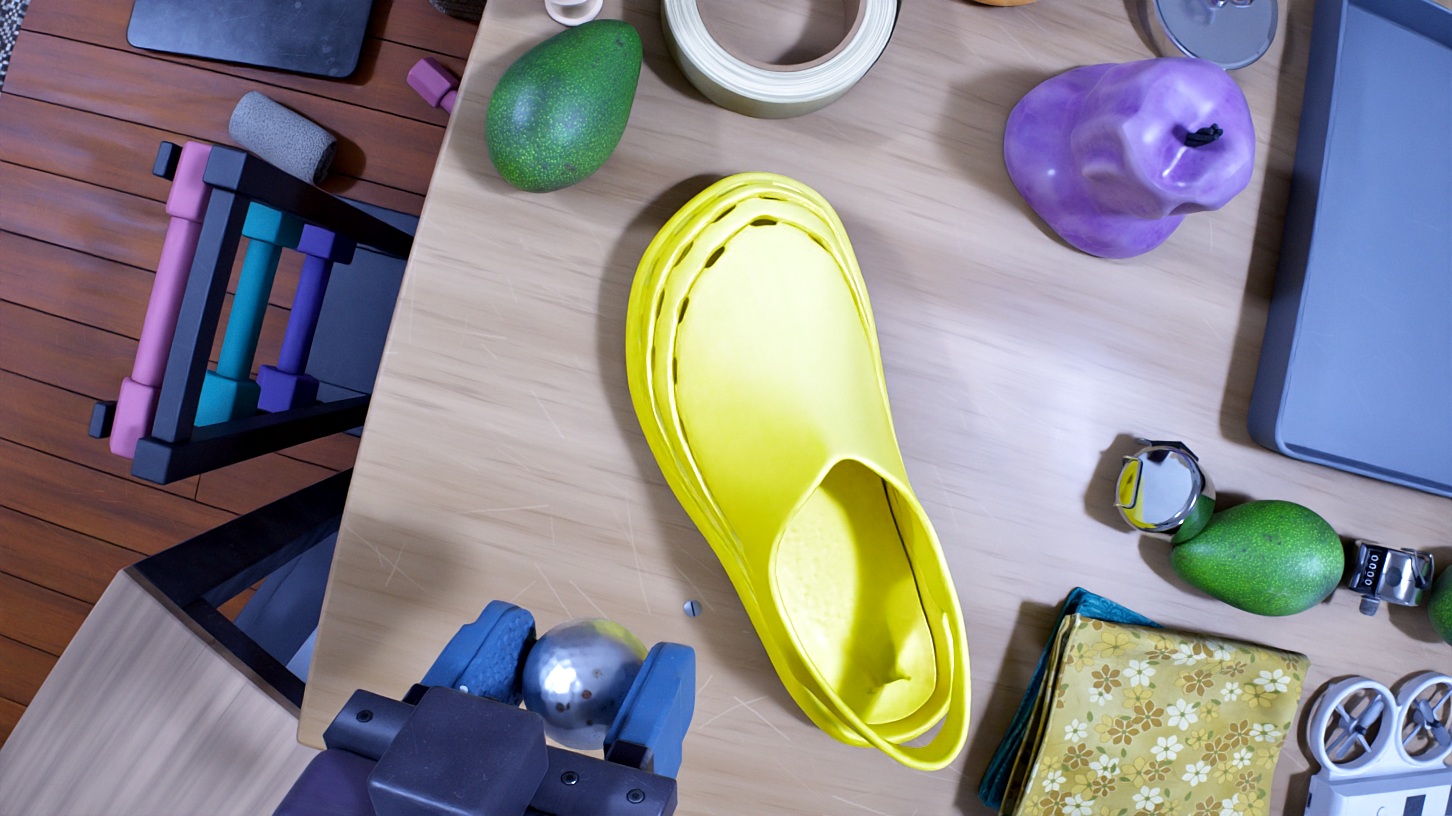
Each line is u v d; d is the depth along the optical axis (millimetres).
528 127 430
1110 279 514
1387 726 534
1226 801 508
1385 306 526
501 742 248
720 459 436
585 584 499
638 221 491
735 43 490
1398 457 532
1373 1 505
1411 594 494
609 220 490
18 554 1173
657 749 291
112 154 1157
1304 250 493
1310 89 509
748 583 458
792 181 466
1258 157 518
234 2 1138
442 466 489
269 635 1063
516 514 494
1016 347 511
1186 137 403
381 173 1191
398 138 1190
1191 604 528
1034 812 487
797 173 497
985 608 518
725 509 441
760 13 490
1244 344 523
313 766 263
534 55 437
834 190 499
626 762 277
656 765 293
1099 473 519
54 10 1137
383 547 489
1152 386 519
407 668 493
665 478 482
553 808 257
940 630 475
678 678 306
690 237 446
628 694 300
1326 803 518
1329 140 485
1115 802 496
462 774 239
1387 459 531
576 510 496
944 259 505
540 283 489
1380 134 520
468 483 491
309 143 1126
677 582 503
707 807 511
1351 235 521
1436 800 515
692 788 509
